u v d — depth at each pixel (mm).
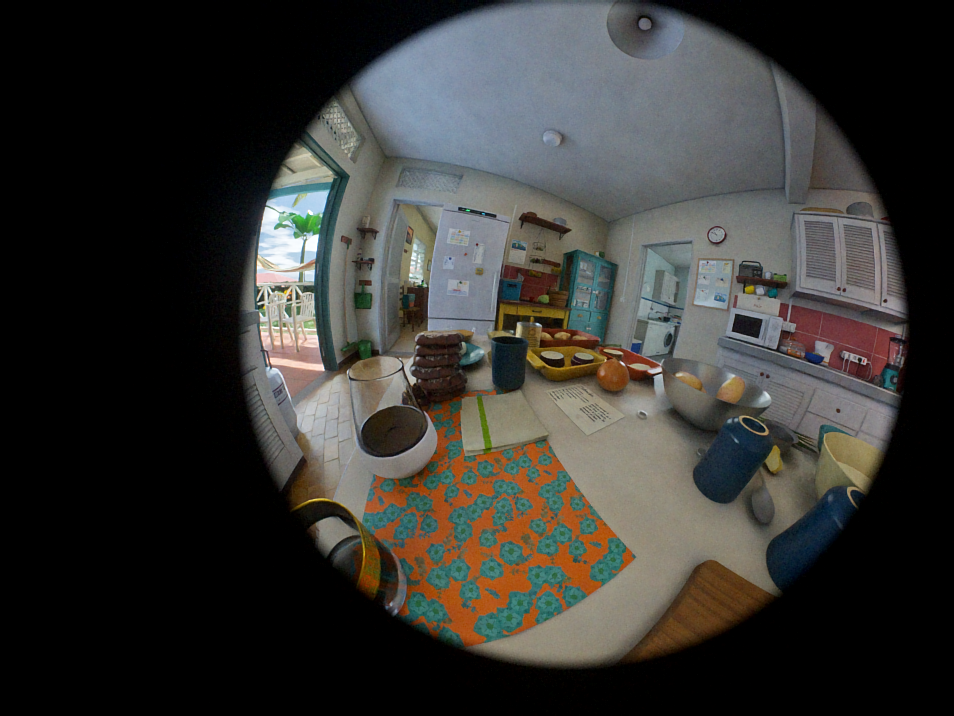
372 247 1120
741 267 1154
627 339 2675
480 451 164
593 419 285
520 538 83
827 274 414
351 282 1000
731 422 141
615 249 2839
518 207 2044
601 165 1457
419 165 1108
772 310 831
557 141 1102
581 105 703
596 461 192
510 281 1838
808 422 430
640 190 1770
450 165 1339
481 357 415
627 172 1487
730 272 1342
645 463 190
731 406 185
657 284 4142
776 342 776
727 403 189
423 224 2941
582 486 152
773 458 127
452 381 236
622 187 1803
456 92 422
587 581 51
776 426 188
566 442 222
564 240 2578
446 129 779
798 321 772
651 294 4251
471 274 1423
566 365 511
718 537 67
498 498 118
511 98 610
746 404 261
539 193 2132
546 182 1920
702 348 1639
